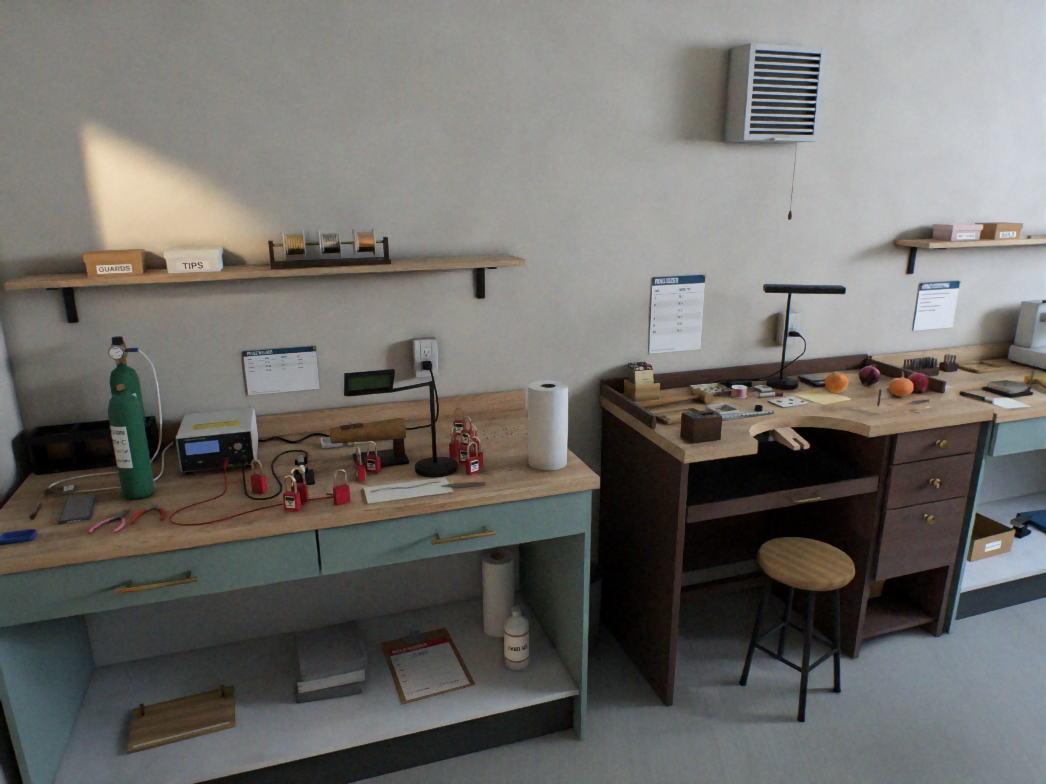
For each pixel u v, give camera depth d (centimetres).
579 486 194.7
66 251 198.4
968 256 300.2
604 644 270.3
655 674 243.2
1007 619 282.6
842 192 272.2
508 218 234.8
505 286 240.8
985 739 222.1
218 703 212.8
